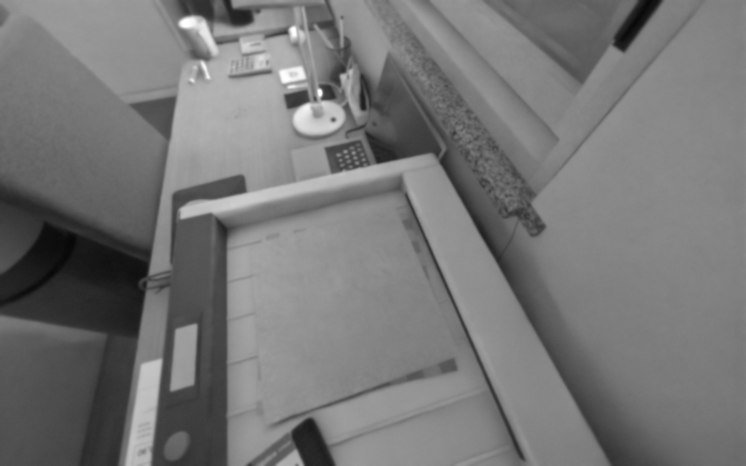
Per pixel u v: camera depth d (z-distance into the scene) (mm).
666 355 185
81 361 1045
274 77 853
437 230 307
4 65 429
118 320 743
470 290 271
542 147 280
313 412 244
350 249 323
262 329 278
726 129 132
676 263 166
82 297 632
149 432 385
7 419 802
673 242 165
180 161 668
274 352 266
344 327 277
